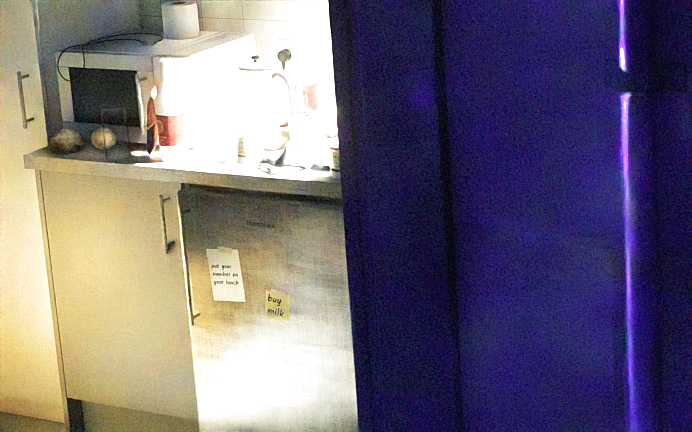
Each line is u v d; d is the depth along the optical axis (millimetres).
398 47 1066
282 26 5320
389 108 1081
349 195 1123
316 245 4716
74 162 5063
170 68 4903
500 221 1077
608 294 1054
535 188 1059
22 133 5294
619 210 1035
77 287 5243
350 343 4747
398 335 1123
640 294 1018
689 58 988
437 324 1106
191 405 5144
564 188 1049
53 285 5292
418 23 1055
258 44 5382
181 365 5121
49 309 5435
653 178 1001
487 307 1099
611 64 1008
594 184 1039
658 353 1032
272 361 4898
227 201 4825
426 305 1107
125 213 5072
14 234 5423
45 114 5234
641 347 1027
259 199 4775
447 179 1081
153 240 5047
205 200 4862
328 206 4667
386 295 1120
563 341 1078
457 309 1107
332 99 5301
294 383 4880
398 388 1135
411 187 1089
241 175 4778
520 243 1075
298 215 4719
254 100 5032
